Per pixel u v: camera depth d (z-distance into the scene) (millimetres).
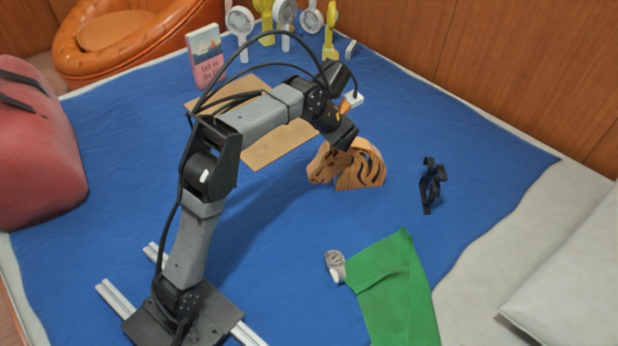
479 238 1047
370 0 1621
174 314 782
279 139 1280
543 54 1217
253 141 681
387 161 1225
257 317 896
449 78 1515
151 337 829
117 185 1151
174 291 742
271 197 1127
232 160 645
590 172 1210
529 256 1014
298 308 911
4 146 907
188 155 660
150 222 1066
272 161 1217
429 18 1455
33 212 1013
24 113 998
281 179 1172
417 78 1517
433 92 1459
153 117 1353
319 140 1285
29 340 882
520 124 1387
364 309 909
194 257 713
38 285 943
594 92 1162
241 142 641
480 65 1392
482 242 1039
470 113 1381
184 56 1605
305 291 939
